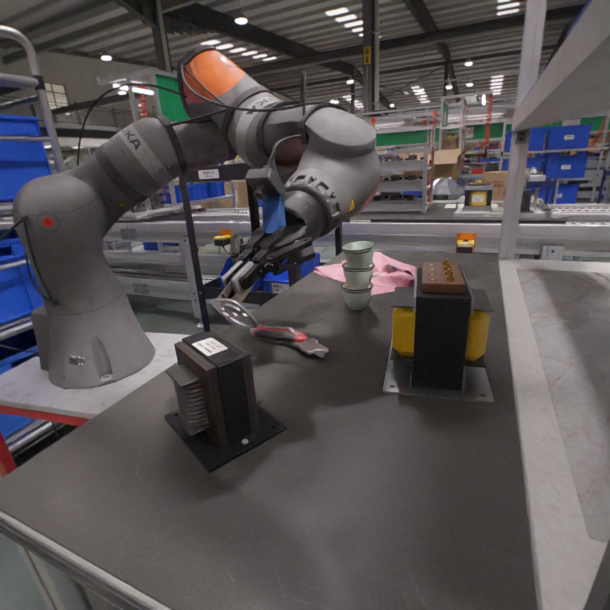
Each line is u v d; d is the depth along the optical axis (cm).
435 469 34.4
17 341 165.8
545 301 71.7
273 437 40.0
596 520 28.3
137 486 34.5
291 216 48.2
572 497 30.5
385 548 27.5
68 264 72.7
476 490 31.8
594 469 32.9
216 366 35.3
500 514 29.5
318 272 98.5
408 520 29.6
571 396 43.1
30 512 32.3
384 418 41.9
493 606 23.4
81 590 40.9
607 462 33.6
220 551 28.0
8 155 123.3
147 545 28.8
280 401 46.2
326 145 52.7
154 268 356.9
